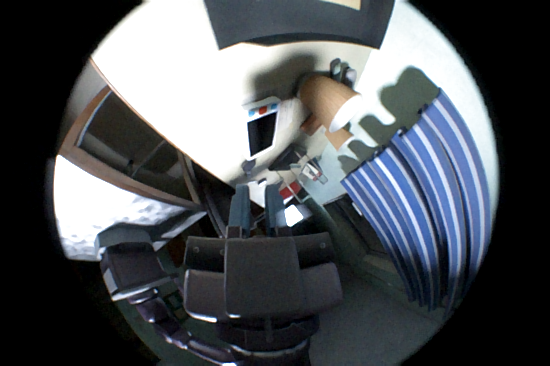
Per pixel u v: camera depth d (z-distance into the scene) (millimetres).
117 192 113
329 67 201
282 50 128
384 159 269
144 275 155
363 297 1219
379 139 397
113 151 386
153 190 224
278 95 215
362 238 1302
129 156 539
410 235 306
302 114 321
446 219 105
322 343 712
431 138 119
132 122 415
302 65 172
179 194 1361
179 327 119
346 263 2152
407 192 239
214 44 78
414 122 215
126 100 55
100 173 71
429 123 113
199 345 82
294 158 521
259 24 73
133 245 178
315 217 2225
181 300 1417
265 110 206
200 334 946
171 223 339
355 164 625
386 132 347
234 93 161
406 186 239
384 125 337
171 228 364
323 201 1412
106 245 87
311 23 86
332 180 964
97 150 245
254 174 460
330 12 63
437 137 111
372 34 91
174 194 1288
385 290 911
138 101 69
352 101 204
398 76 168
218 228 441
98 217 78
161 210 255
